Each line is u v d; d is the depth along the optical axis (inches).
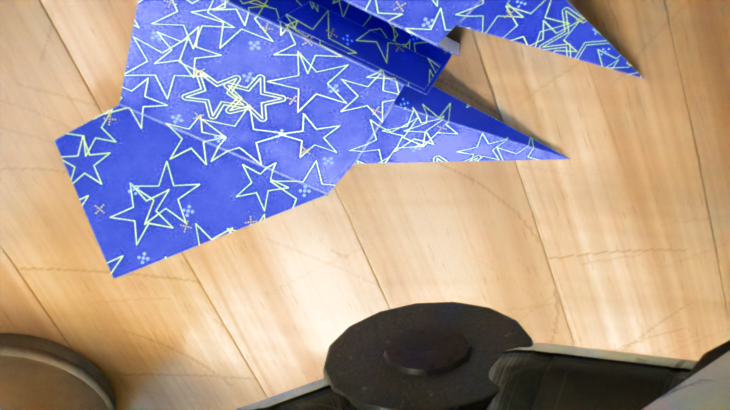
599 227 13.28
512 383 4.94
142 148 11.64
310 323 14.07
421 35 10.93
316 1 11.11
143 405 14.89
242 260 13.43
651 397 4.74
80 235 13.14
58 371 13.93
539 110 12.28
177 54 11.06
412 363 5.12
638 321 14.22
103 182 11.62
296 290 13.74
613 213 13.16
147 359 14.38
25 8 11.35
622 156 12.68
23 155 12.44
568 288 13.84
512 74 12.00
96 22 11.48
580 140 12.53
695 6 11.55
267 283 13.66
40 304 13.78
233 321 14.02
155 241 11.89
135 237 11.83
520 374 4.95
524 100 12.20
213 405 14.92
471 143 12.10
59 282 13.57
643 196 13.03
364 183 12.81
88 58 11.73
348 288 13.74
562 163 12.71
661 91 12.17
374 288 13.75
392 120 11.59
